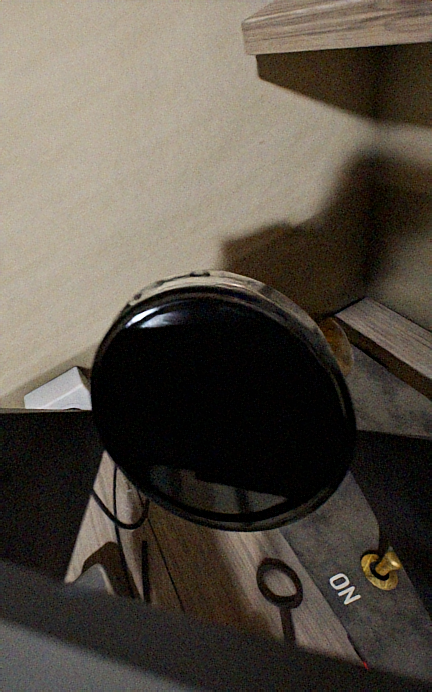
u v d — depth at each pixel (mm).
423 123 308
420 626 239
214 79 282
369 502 90
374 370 361
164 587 374
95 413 109
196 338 94
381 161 365
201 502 95
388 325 452
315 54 292
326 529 295
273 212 376
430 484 64
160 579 380
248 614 330
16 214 302
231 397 91
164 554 394
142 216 336
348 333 468
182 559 383
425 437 72
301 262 433
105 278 367
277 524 88
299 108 316
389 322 454
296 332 84
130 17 244
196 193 338
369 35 154
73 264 346
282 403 86
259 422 88
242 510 91
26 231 313
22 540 69
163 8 246
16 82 247
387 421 326
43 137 273
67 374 425
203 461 95
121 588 391
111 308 393
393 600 252
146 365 101
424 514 66
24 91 252
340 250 440
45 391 423
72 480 96
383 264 440
